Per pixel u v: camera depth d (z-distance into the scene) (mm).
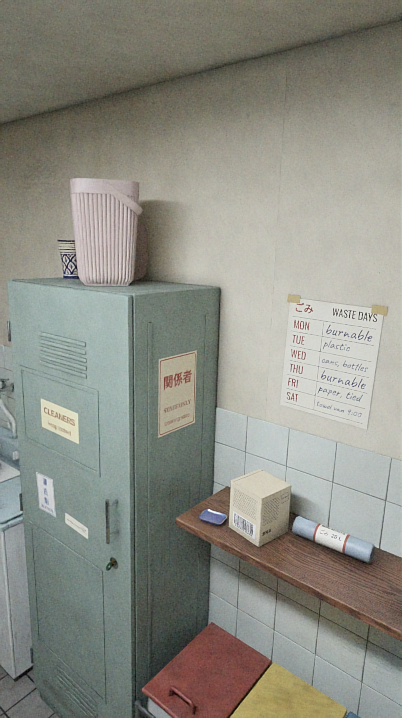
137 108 1619
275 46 1234
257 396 1502
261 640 1661
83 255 1399
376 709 1413
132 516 1373
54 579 1710
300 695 1414
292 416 1433
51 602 1754
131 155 1673
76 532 1562
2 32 1194
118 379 1293
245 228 1427
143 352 1292
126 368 1264
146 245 1621
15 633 2014
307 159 1270
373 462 1290
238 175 1412
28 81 1559
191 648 1568
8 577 1940
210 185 1482
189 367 1459
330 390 1337
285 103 1283
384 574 1210
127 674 1510
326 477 1390
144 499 1399
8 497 2058
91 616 1590
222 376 1579
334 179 1233
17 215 2190
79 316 1357
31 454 1665
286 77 1269
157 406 1374
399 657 1340
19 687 2050
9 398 2519
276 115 1305
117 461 1357
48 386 1522
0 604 2002
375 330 1228
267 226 1379
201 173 1496
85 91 1647
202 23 1117
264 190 1366
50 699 1897
